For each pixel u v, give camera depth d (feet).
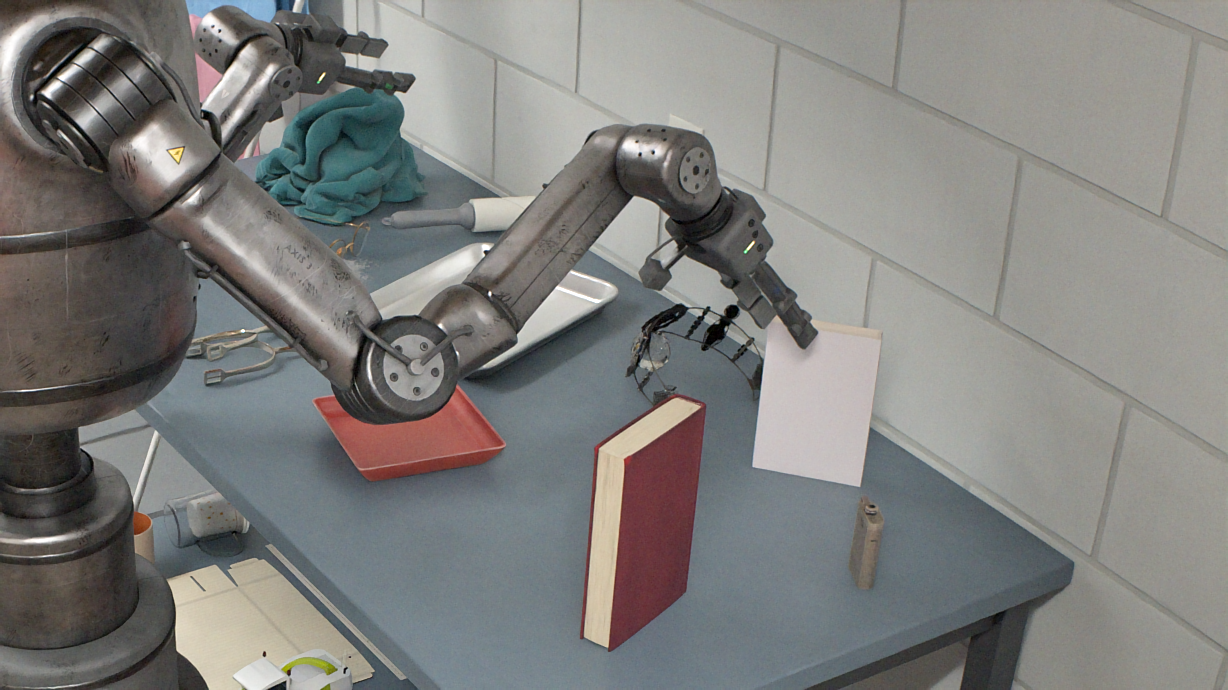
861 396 7.200
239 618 10.043
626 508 6.259
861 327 7.139
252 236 6.059
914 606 6.736
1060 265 6.620
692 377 8.146
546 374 8.185
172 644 7.927
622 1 8.431
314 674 9.124
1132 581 6.732
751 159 7.990
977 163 6.836
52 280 6.446
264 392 8.104
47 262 6.405
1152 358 6.355
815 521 7.204
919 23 6.872
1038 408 6.928
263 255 6.074
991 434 7.193
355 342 6.185
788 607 6.750
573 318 8.400
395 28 10.214
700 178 6.368
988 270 6.954
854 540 6.859
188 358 8.372
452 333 6.251
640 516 6.347
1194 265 6.065
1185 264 6.099
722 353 8.141
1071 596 7.039
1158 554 6.581
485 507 7.329
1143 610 6.719
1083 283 6.546
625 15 8.444
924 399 7.479
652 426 6.329
